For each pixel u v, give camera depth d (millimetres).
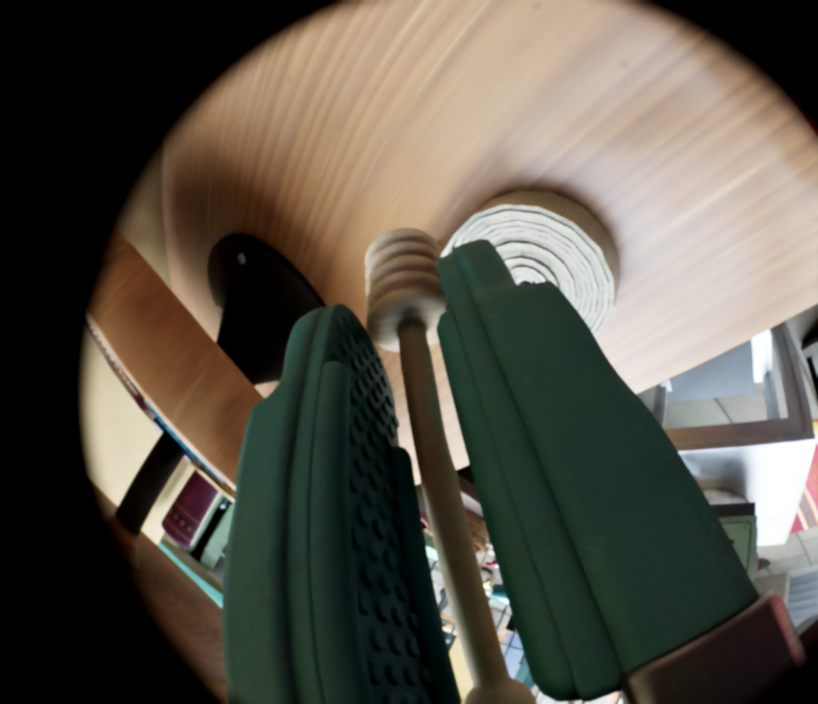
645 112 113
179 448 235
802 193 103
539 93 123
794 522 1638
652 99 107
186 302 399
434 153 161
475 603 54
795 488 505
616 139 128
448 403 317
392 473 62
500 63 116
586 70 108
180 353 117
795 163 95
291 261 257
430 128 151
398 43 115
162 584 198
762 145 98
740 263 143
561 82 116
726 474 553
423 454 66
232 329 279
